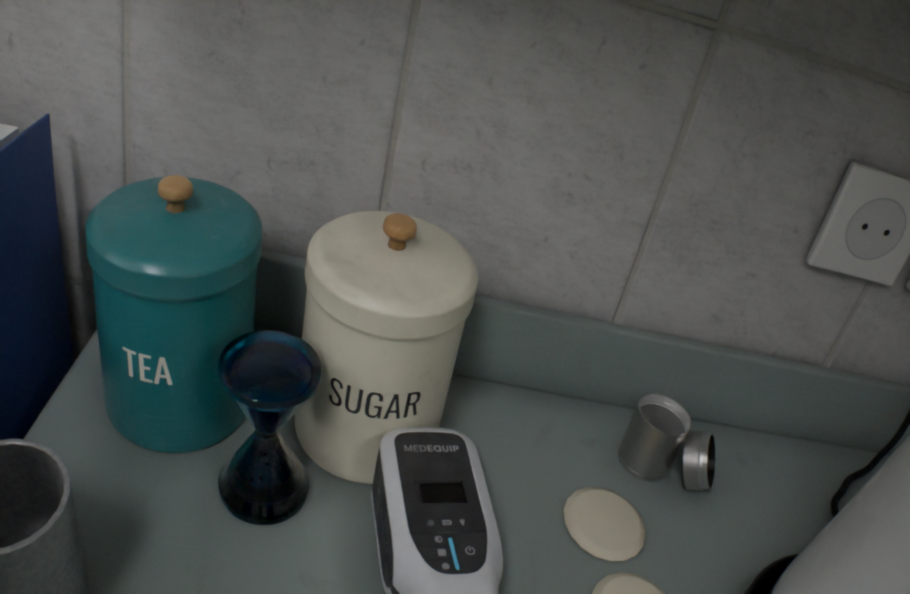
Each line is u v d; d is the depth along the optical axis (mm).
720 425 607
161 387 427
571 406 587
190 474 449
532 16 455
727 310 565
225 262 404
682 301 562
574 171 509
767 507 536
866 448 619
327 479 473
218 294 411
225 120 499
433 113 492
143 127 503
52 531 305
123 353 417
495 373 586
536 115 489
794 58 459
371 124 497
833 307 559
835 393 586
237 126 501
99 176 524
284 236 546
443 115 492
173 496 432
